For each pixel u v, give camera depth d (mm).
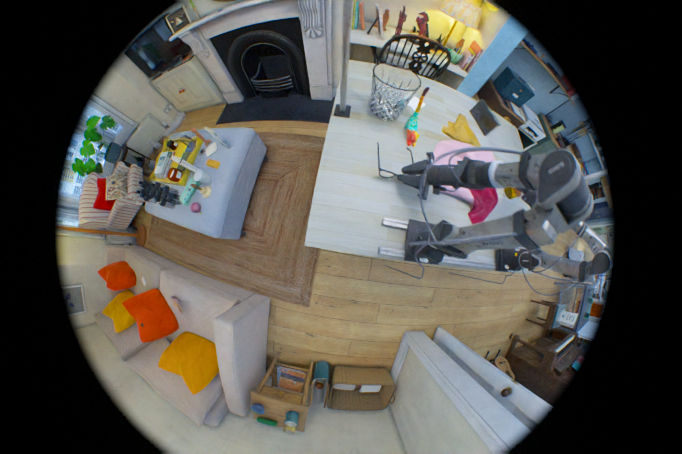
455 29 493
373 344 1277
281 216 1363
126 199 921
